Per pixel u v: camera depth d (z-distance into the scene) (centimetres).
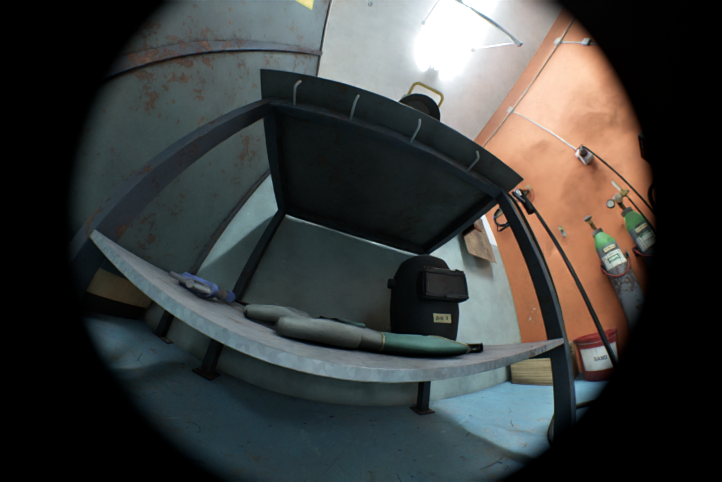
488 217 155.5
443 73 148.3
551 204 84.8
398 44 132.6
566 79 58.0
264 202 87.6
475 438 18.1
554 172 83.7
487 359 12.3
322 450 16.9
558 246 43.5
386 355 16.6
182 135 32.5
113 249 6.3
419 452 17.2
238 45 32.5
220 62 31.6
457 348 15.0
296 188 69.1
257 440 14.4
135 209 11.2
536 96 96.5
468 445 16.2
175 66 18.9
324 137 47.9
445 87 161.6
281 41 51.0
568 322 49.0
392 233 84.0
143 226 26.5
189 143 17.7
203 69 27.6
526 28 66.9
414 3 89.8
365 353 16.2
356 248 88.1
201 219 52.9
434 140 42.2
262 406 27.4
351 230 82.3
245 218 77.7
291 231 82.4
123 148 15.5
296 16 46.8
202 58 24.9
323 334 14.8
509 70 115.4
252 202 84.9
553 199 83.4
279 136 47.3
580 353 27.4
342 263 80.4
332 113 35.4
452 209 62.4
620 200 27.5
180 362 26.1
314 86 35.2
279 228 81.1
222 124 23.2
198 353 35.9
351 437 23.3
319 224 82.2
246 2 22.7
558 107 73.7
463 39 108.5
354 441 21.7
